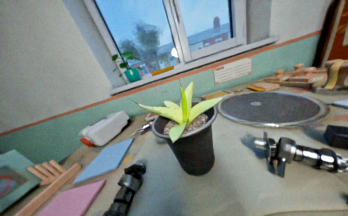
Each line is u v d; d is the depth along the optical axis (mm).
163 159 206
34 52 482
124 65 597
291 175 119
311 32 502
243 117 250
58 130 665
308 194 100
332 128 134
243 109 289
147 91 585
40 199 191
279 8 457
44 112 609
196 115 130
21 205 206
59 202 174
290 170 124
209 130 124
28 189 225
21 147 707
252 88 429
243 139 192
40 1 411
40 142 697
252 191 116
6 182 203
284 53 536
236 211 105
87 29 510
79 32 459
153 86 575
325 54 498
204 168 143
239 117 256
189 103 157
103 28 591
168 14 579
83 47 483
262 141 144
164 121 174
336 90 232
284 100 269
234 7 566
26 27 443
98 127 345
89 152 344
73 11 458
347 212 85
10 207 211
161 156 217
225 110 317
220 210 109
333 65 227
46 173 240
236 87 556
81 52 491
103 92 576
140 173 170
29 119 623
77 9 484
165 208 126
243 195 115
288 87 352
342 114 178
